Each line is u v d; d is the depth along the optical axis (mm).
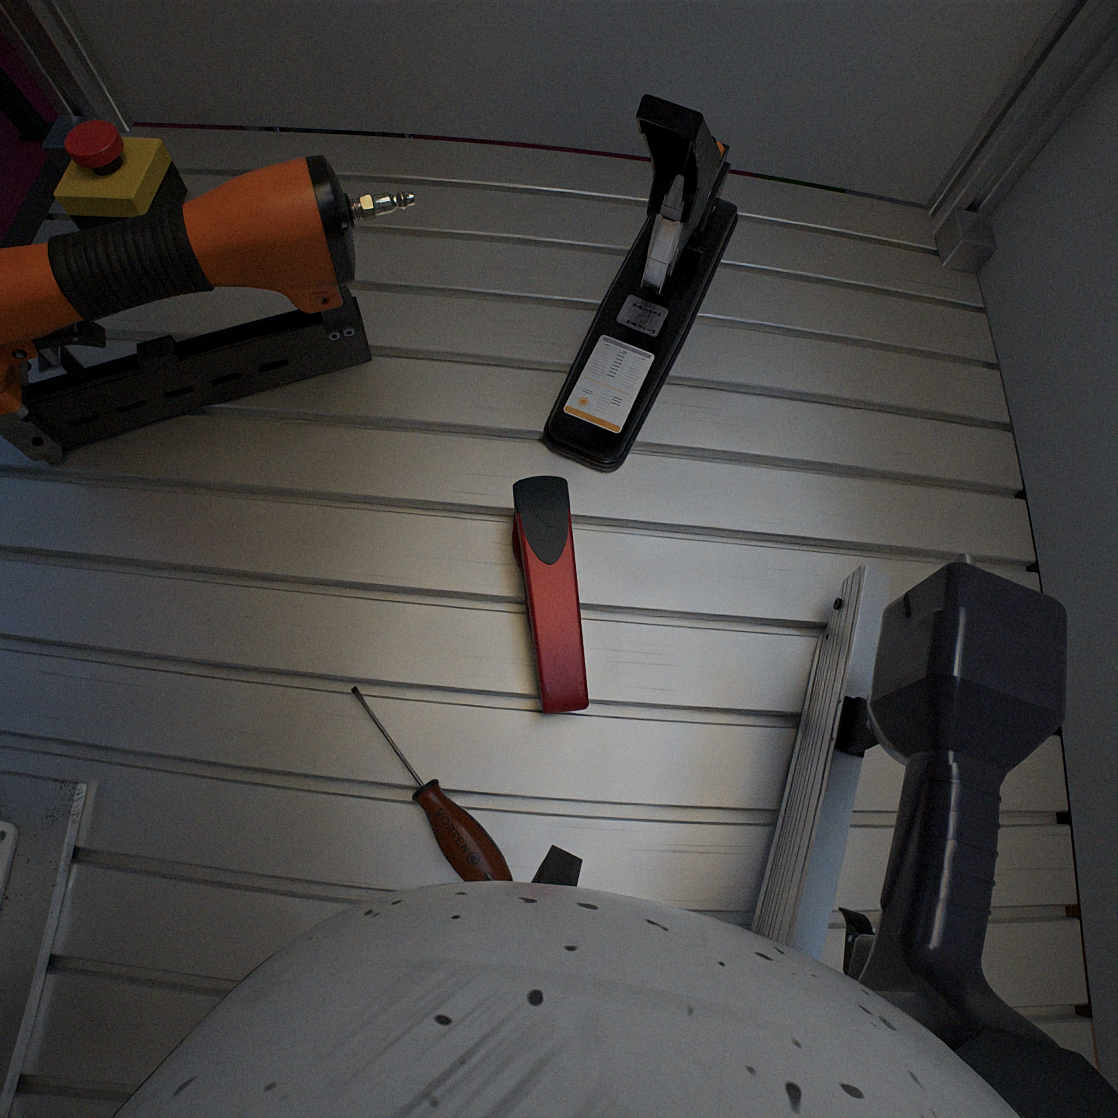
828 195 585
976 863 218
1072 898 393
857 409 504
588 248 540
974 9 427
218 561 419
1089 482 428
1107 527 409
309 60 497
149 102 530
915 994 191
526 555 390
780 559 456
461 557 436
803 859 330
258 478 441
